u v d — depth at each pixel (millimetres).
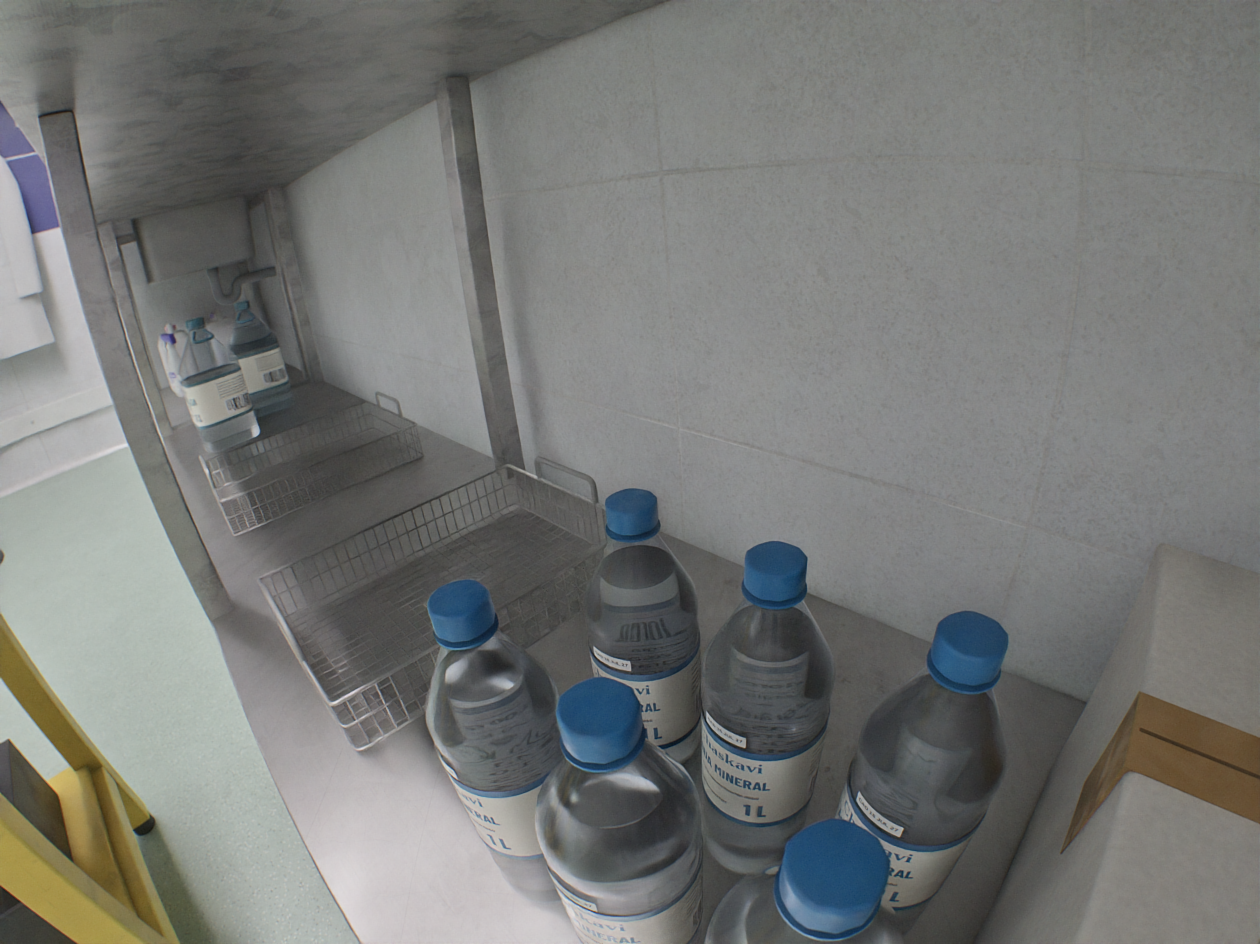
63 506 1548
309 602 705
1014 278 423
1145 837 139
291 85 593
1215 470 346
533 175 798
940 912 307
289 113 726
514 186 837
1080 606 467
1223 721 168
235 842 558
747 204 582
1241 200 273
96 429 1983
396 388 1467
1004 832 350
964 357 481
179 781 633
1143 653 226
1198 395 341
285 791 437
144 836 544
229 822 583
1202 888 116
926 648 546
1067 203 369
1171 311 339
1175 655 207
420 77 699
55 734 457
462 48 601
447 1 443
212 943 435
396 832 406
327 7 394
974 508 523
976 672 201
